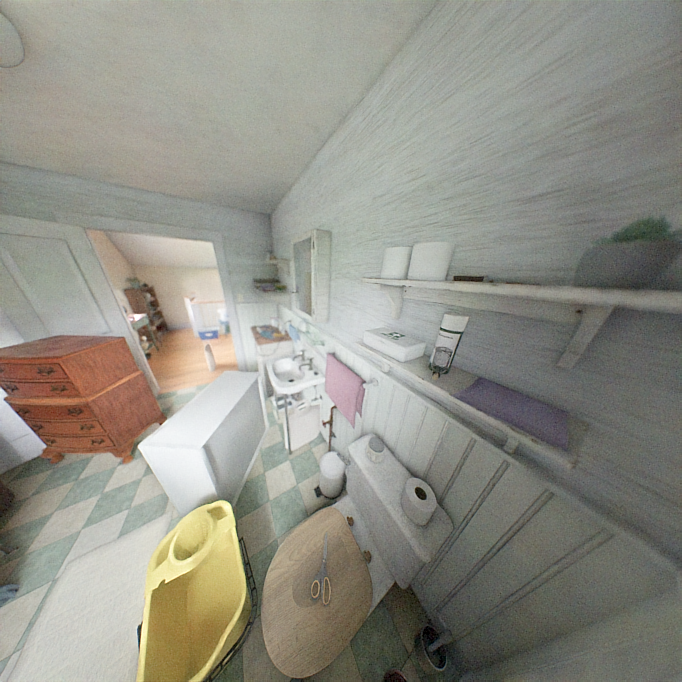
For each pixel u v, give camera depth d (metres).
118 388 1.432
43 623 0.819
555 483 0.414
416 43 0.528
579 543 0.400
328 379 1.271
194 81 0.694
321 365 1.486
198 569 0.974
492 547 0.566
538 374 0.420
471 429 0.554
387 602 0.909
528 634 0.517
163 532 1.114
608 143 0.303
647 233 0.236
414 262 0.506
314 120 0.851
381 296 0.819
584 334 0.313
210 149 1.084
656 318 0.292
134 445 1.658
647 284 0.249
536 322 0.409
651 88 0.267
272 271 2.523
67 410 1.261
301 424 1.604
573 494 0.393
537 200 0.379
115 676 0.720
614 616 0.371
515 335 0.444
